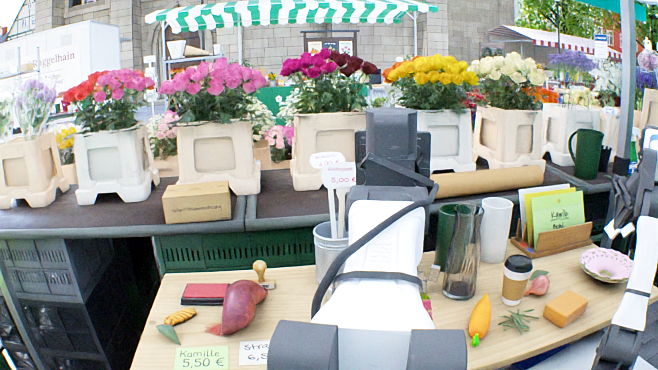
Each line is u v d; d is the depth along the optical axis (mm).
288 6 5519
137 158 1314
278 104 6225
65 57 7144
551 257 960
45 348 1207
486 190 1277
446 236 919
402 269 240
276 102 6211
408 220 312
